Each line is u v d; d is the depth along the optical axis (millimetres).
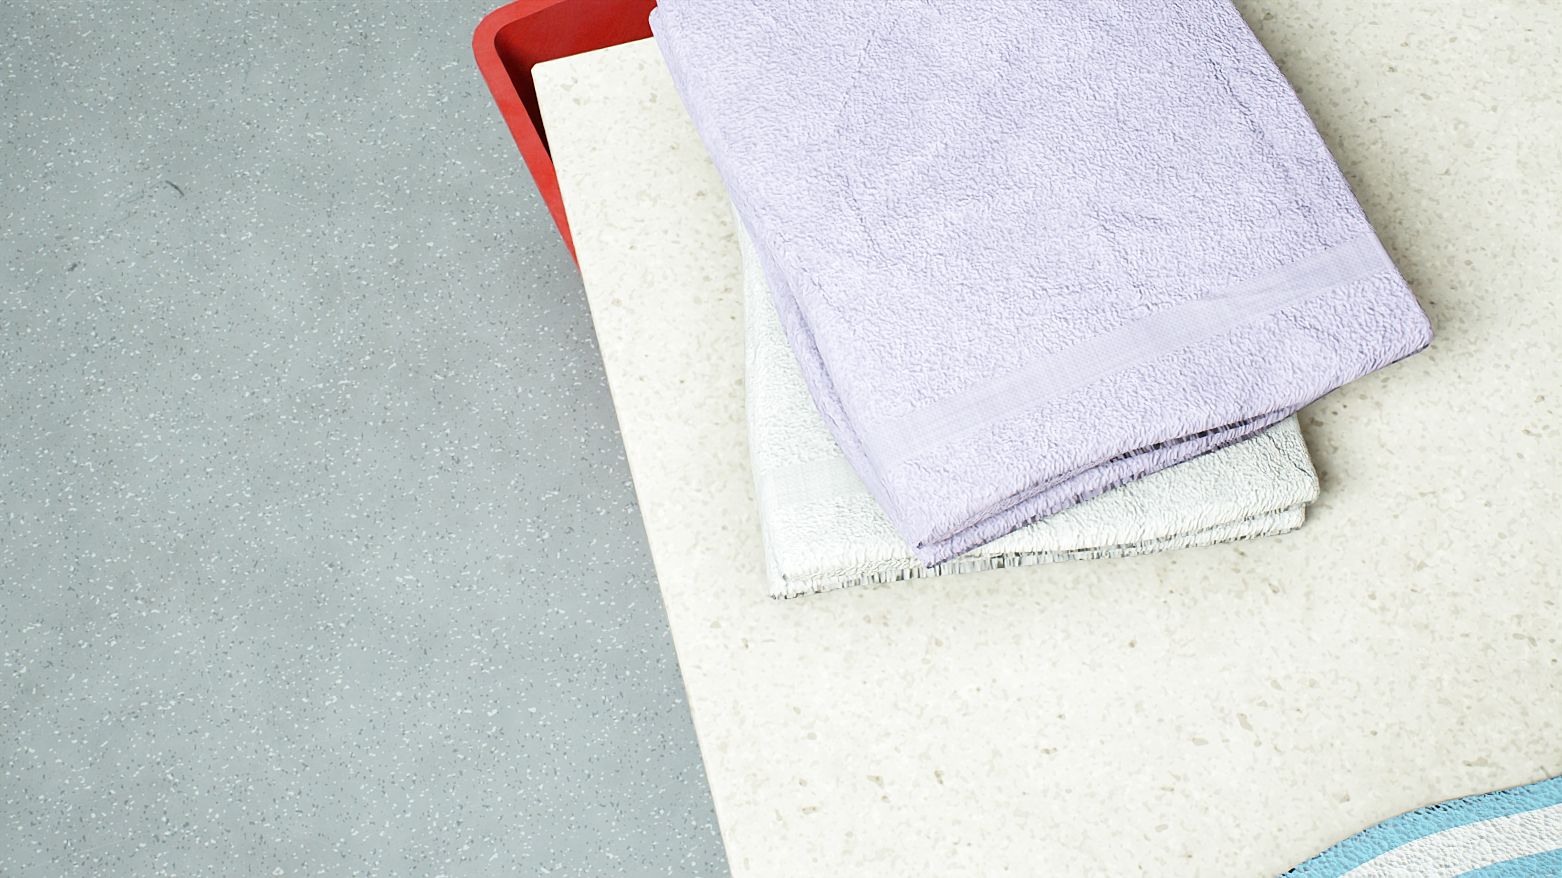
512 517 1790
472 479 1804
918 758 804
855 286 782
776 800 797
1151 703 812
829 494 799
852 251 786
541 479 1804
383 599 1761
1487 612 827
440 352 1851
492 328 1860
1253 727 809
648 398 863
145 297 1871
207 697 1728
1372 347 780
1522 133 912
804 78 813
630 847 1680
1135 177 798
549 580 1768
